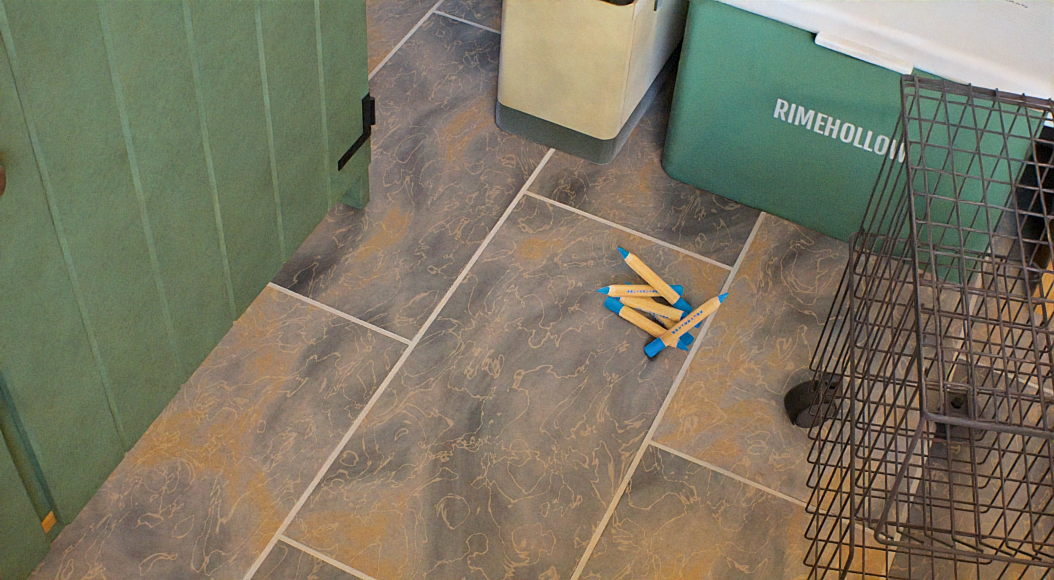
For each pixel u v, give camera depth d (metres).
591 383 1.535
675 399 1.526
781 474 1.462
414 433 1.473
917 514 1.433
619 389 1.532
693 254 1.689
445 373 1.533
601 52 1.648
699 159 1.731
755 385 1.546
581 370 1.548
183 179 1.219
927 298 1.658
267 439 1.456
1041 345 1.614
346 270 1.634
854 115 1.568
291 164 1.419
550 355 1.561
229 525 1.377
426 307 1.601
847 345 1.596
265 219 1.410
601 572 1.366
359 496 1.412
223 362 1.525
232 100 1.249
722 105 1.651
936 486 1.460
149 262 1.217
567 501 1.423
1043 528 1.426
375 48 1.940
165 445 1.441
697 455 1.474
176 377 1.351
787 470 1.466
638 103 1.807
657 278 1.596
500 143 1.810
